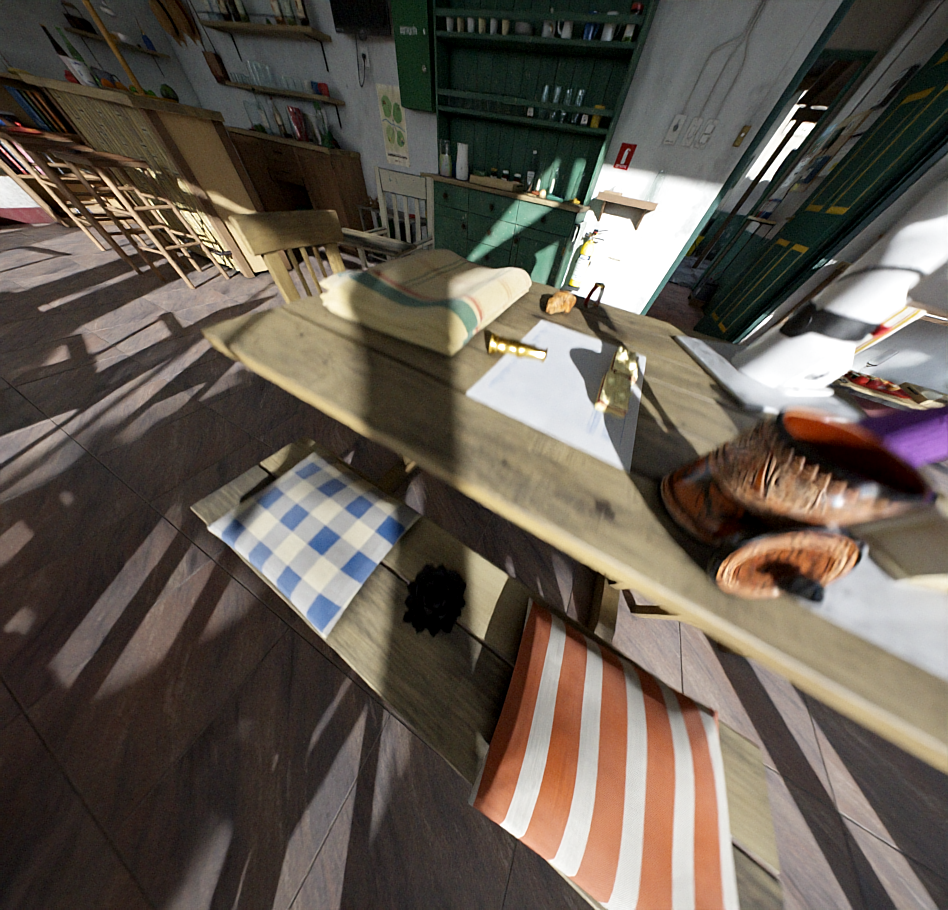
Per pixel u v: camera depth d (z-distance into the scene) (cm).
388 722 64.1
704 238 643.0
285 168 263.9
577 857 27.0
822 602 17.4
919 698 19.7
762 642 20.9
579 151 180.6
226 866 49.2
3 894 45.0
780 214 270.2
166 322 166.2
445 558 51.0
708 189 165.8
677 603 22.7
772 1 119.0
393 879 50.6
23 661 63.0
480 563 51.3
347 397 33.9
